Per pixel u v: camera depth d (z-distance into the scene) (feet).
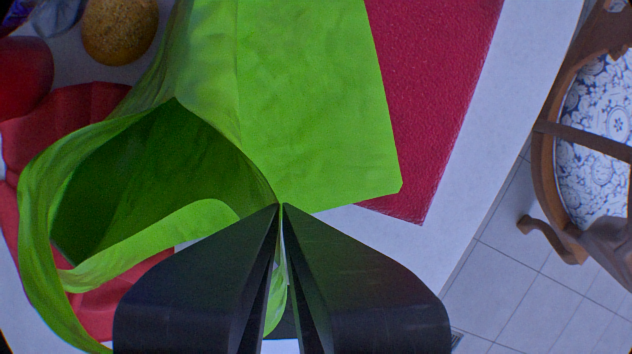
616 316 5.398
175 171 0.884
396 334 0.232
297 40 1.251
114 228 0.937
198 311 0.233
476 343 5.079
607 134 3.109
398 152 1.359
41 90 1.151
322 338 0.261
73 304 1.281
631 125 3.115
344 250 0.331
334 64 1.269
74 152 0.646
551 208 3.505
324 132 1.290
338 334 0.230
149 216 0.846
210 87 0.697
